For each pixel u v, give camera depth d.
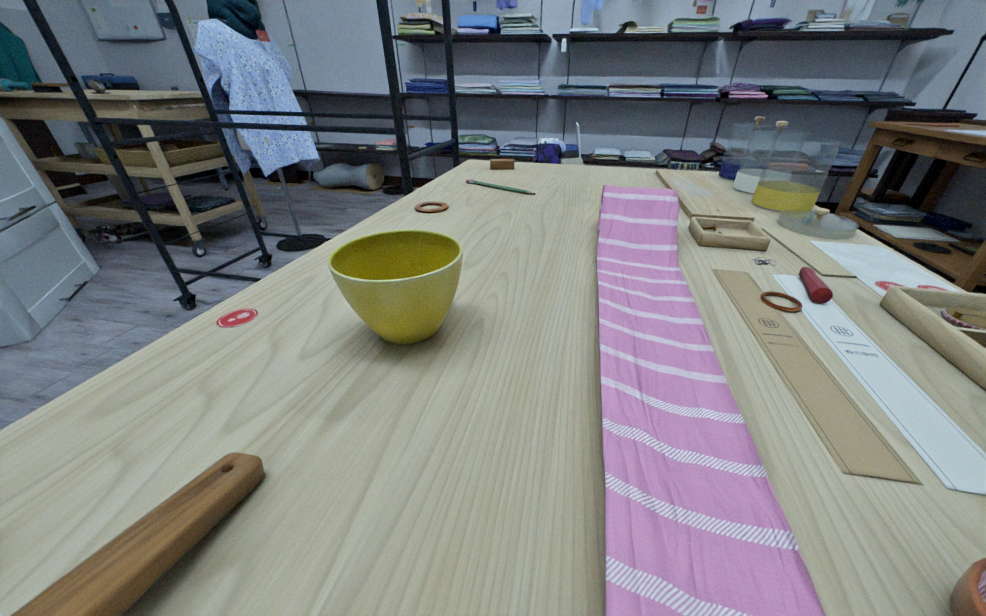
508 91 2.875
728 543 0.169
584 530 0.177
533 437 0.224
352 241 0.301
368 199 3.362
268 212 3.004
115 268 2.097
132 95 1.792
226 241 2.462
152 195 2.495
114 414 0.235
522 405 0.246
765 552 0.167
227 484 0.176
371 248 0.316
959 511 0.187
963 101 2.194
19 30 3.187
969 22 2.215
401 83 3.281
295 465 0.206
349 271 0.299
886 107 2.574
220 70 1.776
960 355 0.280
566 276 0.409
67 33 3.472
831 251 0.478
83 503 0.186
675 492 0.186
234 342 0.301
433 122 3.409
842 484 0.199
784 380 0.269
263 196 3.411
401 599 0.153
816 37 2.424
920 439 0.224
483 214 0.597
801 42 2.616
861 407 0.247
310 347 0.296
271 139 2.002
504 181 0.795
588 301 0.363
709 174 0.879
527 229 0.538
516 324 0.327
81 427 0.226
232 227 2.694
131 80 3.580
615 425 0.209
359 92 3.366
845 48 2.585
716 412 0.238
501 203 0.652
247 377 0.266
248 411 0.239
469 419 0.235
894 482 0.201
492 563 0.165
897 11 2.442
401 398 0.250
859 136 2.824
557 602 0.153
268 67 1.901
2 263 1.482
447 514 0.183
